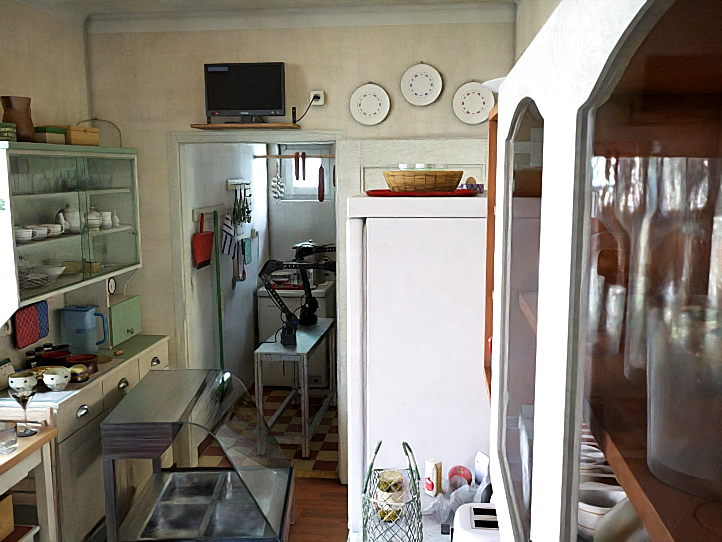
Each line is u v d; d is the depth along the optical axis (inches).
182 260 160.28
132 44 153.86
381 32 147.47
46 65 139.59
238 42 151.16
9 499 104.32
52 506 108.14
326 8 147.64
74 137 132.98
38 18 136.64
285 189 246.27
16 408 113.17
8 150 108.65
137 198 155.05
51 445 112.73
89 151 132.53
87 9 148.69
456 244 83.65
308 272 231.59
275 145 240.59
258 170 230.35
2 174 108.27
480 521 61.85
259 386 172.62
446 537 73.19
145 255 160.68
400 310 85.60
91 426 125.14
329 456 175.97
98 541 128.26
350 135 151.35
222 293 193.58
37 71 136.51
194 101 154.14
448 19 145.56
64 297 145.84
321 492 156.51
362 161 148.22
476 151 143.61
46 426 114.08
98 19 153.90
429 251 84.14
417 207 83.53
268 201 243.76
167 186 157.68
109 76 155.49
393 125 150.01
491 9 144.32
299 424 197.99
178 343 162.76
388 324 86.03
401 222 84.01
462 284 84.27
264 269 175.53
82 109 153.81
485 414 86.30
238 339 209.76
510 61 145.38
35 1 135.07
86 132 137.48
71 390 119.56
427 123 149.14
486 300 59.02
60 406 113.72
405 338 86.05
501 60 145.56
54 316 142.28
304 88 151.00
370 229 84.56
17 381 115.41
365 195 89.94
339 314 155.15
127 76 155.03
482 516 62.46
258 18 149.94
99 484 128.45
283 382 228.52
